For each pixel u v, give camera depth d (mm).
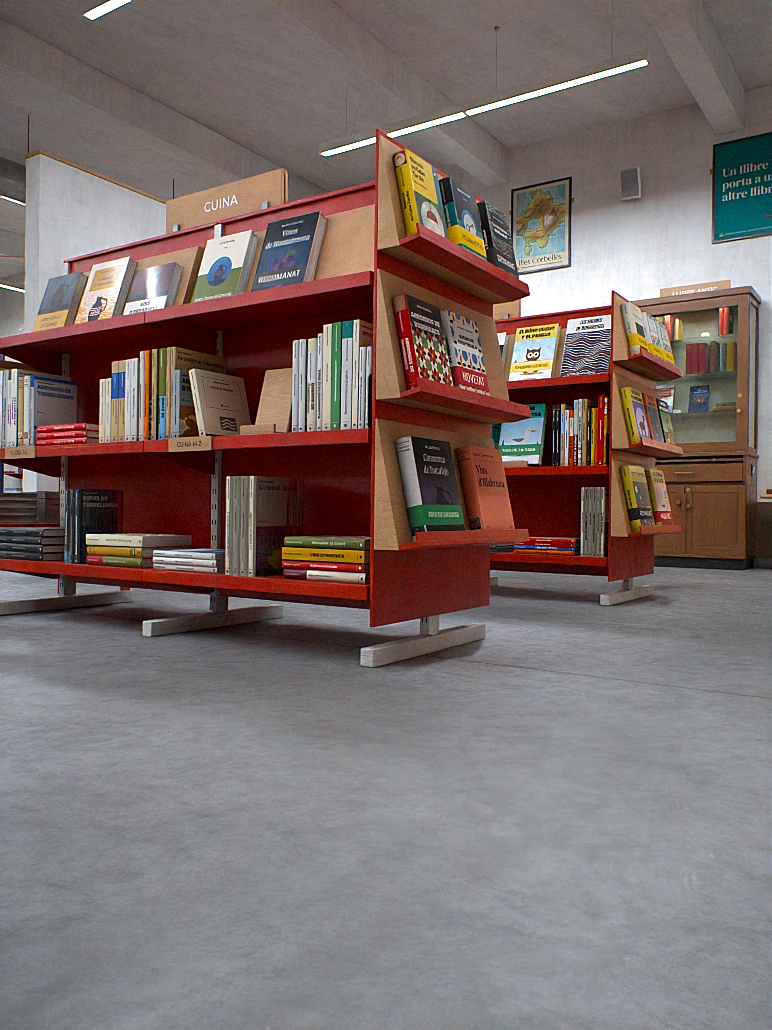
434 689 1788
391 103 5815
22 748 1315
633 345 3416
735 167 6158
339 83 6098
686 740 1409
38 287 5246
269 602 3426
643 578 4945
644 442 3381
